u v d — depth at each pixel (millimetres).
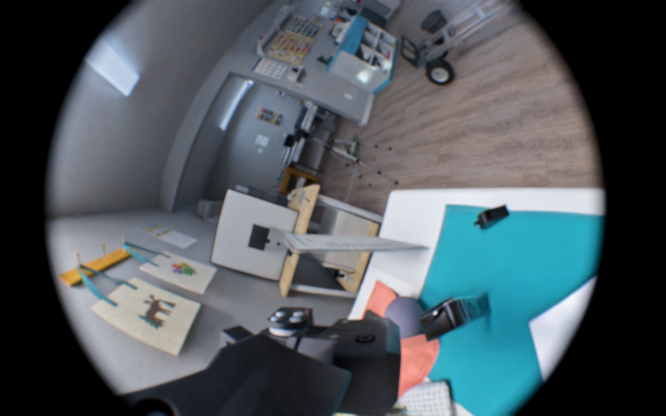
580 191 56
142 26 399
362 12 2840
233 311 687
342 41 1817
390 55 2128
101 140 562
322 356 54
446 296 194
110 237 571
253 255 1132
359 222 1286
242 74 1917
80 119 318
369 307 331
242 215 1103
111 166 747
